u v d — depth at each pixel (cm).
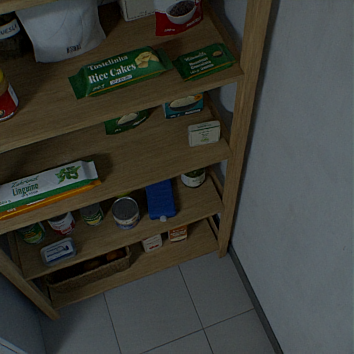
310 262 113.8
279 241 131.0
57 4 90.3
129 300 184.5
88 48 102.1
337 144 83.4
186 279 188.6
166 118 131.0
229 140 129.4
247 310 181.5
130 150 125.9
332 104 80.7
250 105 108.2
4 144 89.3
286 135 103.2
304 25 81.2
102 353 174.0
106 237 148.1
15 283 140.8
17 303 157.2
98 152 125.7
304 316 131.3
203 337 176.4
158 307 182.8
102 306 183.4
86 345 175.6
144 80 95.7
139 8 105.8
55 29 93.5
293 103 94.9
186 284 187.5
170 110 128.2
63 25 93.4
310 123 90.6
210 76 97.9
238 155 125.9
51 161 124.4
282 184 114.9
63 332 178.3
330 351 120.5
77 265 179.5
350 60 71.6
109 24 107.1
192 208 153.1
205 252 181.9
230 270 190.3
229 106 135.0
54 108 94.0
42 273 142.4
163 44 103.3
